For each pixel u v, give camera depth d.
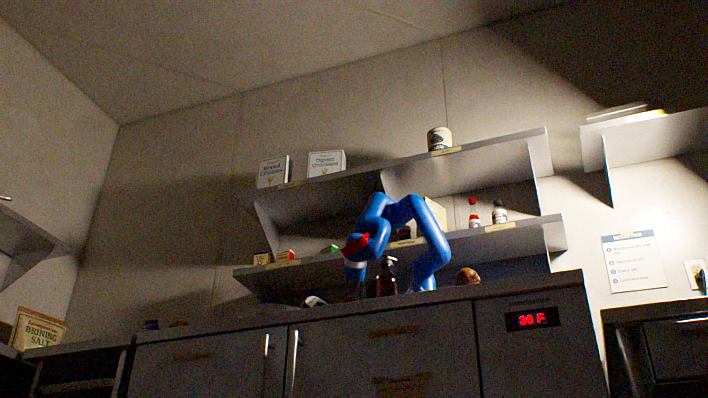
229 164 3.374
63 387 2.101
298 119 3.354
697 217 2.294
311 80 3.478
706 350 1.418
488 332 1.636
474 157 2.502
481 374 1.586
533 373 1.540
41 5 3.128
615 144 2.387
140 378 1.963
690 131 2.315
